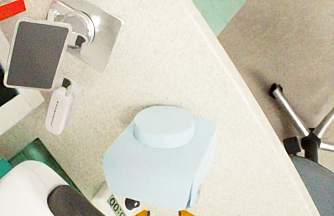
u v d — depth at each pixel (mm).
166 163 397
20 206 78
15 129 647
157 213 606
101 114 551
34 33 376
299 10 1196
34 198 79
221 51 461
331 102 1298
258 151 482
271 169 487
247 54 1345
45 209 79
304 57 1266
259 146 478
